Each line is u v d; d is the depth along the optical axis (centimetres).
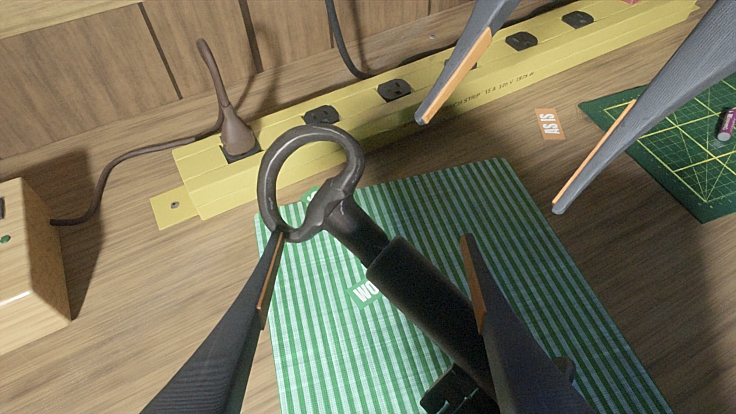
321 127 19.1
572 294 37.0
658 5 56.4
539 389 12.3
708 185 43.3
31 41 44.5
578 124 49.8
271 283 16.8
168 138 51.4
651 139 47.5
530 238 40.6
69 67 47.6
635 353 33.9
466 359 16.7
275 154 19.6
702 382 32.7
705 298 36.6
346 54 47.4
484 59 51.1
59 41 45.6
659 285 37.5
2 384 34.8
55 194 46.8
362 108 46.8
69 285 40.0
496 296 15.5
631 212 42.2
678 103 15.7
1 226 36.7
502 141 48.7
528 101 52.6
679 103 15.8
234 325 14.4
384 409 32.2
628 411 31.4
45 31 44.5
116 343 36.5
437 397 17.7
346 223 18.3
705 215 41.2
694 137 47.4
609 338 34.6
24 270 34.0
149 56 50.7
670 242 40.0
